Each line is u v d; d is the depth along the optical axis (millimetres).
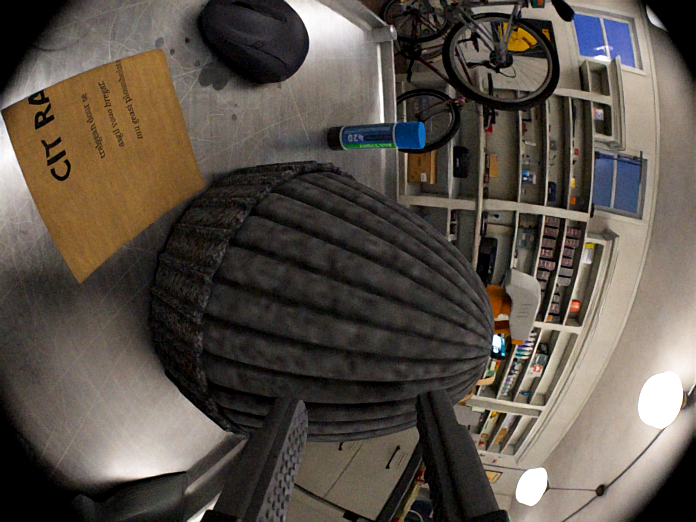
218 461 182
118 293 116
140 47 93
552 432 2974
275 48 141
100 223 100
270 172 155
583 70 1608
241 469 57
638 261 1933
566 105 1852
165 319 124
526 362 2881
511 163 2468
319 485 910
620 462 1228
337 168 188
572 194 2213
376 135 244
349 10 251
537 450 3175
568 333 2593
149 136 114
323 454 1075
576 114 1915
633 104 1489
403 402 112
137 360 127
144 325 132
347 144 263
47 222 72
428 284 122
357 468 999
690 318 966
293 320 109
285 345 109
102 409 100
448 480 50
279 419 80
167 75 112
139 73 97
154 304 132
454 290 123
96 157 90
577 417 2674
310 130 245
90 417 91
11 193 54
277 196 138
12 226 57
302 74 218
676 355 1043
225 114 162
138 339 128
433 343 112
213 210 136
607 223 2074
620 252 2052
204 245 122
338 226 128
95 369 100
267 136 201
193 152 144
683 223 1165
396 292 116
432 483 55
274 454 65
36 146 59
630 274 2022
